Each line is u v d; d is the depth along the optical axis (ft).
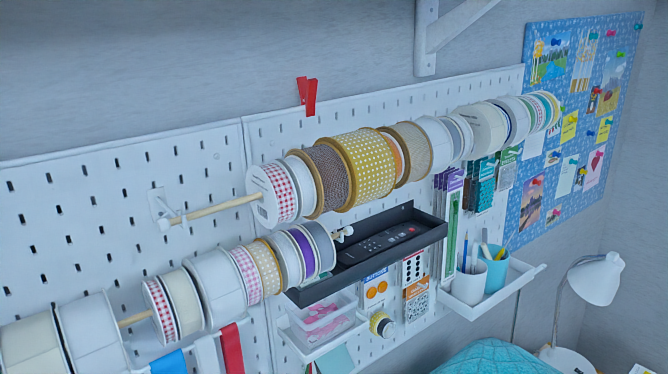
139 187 1.604
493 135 2.150
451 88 2.541
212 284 1.497
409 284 2.595
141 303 1.742
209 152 1.732
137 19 1.503
